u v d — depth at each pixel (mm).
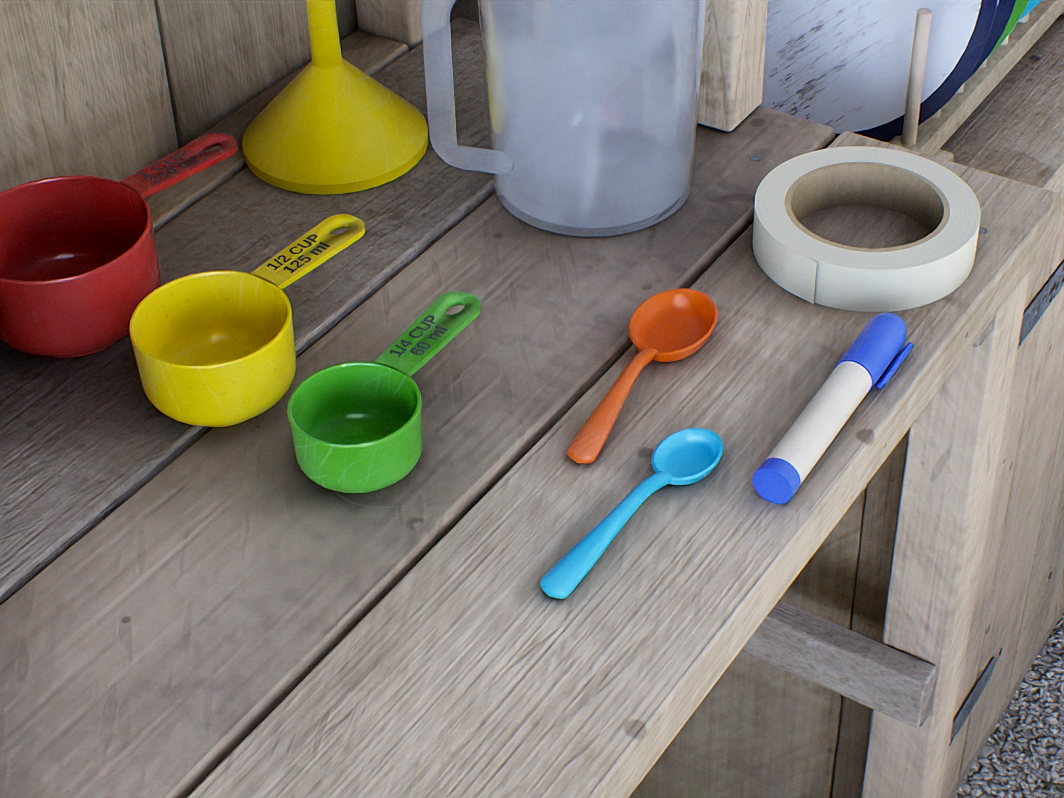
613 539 815
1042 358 1408
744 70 1062
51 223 963
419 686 751
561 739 727
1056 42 1327
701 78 1065
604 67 1145
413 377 910
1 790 716
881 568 1320
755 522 821
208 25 1087
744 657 1461
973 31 1119
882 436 874
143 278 912
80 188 953
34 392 909
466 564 806
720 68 1053
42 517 838
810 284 941
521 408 889
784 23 1201
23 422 891
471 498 844
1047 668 1974
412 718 738
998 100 1266
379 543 818
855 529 1313
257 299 903
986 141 1226
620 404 870
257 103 1124
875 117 1178
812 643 1239
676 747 1578
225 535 825
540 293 962
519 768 717
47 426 888
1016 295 1050
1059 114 1250
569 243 997
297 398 843
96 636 779
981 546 1191
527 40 1176
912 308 941
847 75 1187
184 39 1073
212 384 848
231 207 1034
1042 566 1696
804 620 1249
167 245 1006
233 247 1003
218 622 783
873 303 937
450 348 927
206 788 713
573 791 707
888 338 892
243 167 1074
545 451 863
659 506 831
